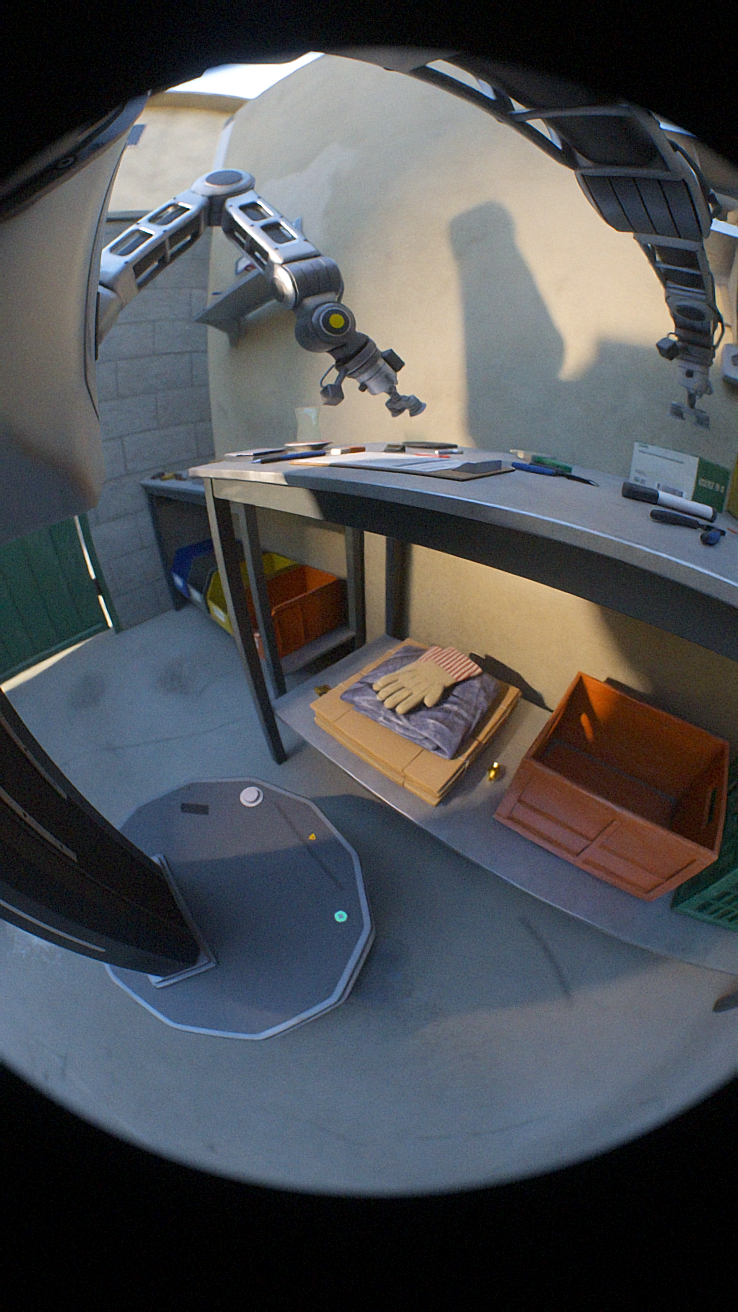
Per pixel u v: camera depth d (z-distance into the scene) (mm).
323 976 350
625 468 580
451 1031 362
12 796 170
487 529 273
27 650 1227
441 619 1111
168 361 1244
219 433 1572
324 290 322
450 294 618
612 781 660
